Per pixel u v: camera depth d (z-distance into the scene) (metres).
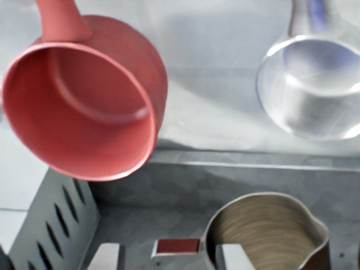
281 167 0.689
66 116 0.638
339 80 0.555
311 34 0.500
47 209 0.679
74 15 0.541
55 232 0.693
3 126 0.724
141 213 0.767
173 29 0.642
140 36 0.583
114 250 0.290
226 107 0.685
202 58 0.655
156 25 0.644
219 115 0.693
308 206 0.713
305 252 0.637
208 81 0.670
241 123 0.693
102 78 0.626
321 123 0.550
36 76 0.619
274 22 0.614
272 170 0.694
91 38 0.554
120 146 0.624
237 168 0.703
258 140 0.701
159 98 0.572
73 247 0.725
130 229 0.756
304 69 0.558
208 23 0.630
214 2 0.615
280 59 0.556
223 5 0.615
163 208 0.766
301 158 0.690
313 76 0.559
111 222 0.766
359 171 0.669
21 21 0.677
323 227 0.568
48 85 0.632
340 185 0.686
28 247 0.652
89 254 0.745
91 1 0.644
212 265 0.563
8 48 0.701
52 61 0.628
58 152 0.619
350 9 0.590
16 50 0.700
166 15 0.635
